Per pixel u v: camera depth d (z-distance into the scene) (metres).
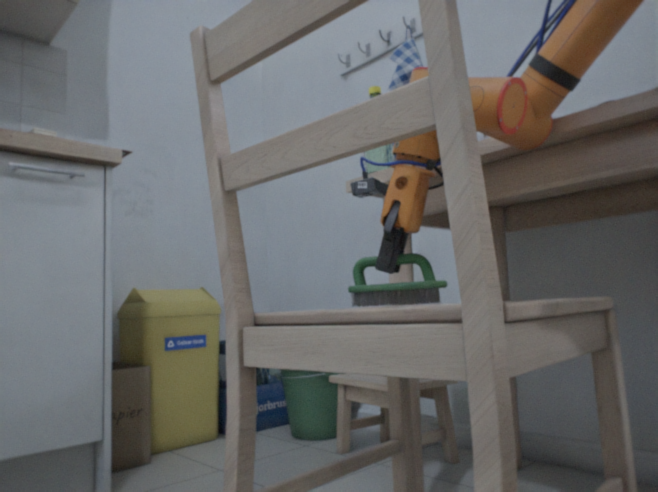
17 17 1.698
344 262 2.061
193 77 2.286
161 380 1.741
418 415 1.113
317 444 1.736
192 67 2.289
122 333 1.858
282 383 2.064
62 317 1.271
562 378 1.413
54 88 1.871
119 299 1.945
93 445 1.343
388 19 1.953
